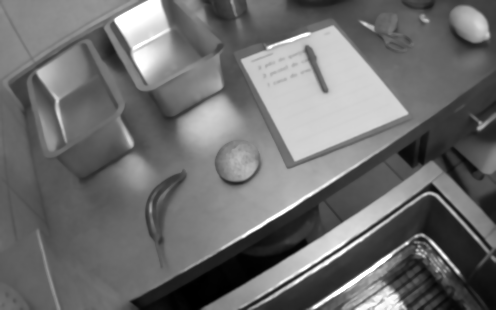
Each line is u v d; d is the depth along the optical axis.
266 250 1.145
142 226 0.689
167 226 0.678
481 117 0.843
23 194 0.739
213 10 1.038
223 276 1.571
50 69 0.907
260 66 0.855
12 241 0.581
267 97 0.796
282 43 0.876
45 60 0.939
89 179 0.782
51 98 0.943
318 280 0.614
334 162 0.680
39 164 0.844
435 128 0.753
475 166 1.529
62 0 0.889
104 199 0.743
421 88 0.732
